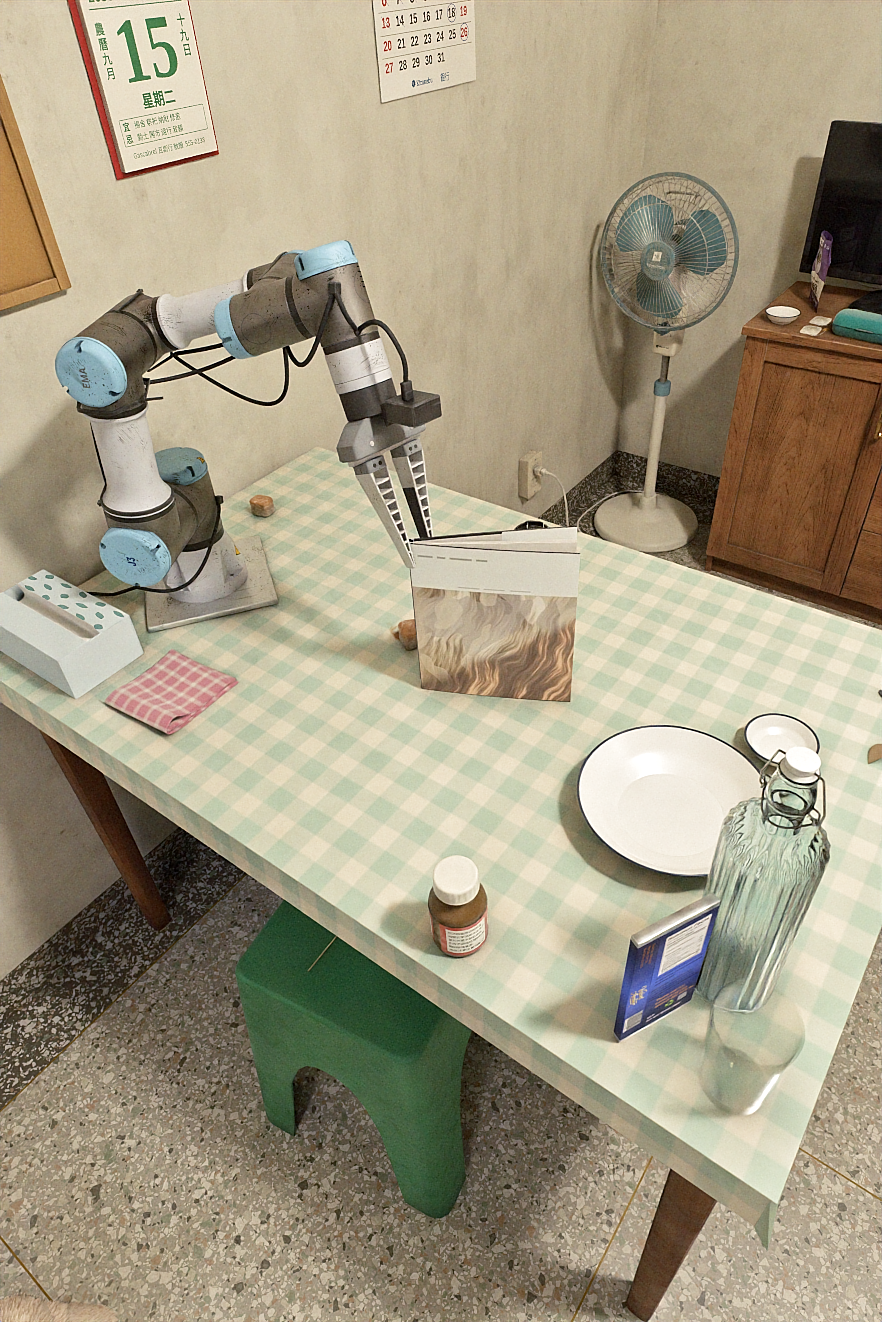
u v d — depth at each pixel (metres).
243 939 1.666
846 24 1.923
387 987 1.093
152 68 1.133
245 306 0.851
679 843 0.887
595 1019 0.755
